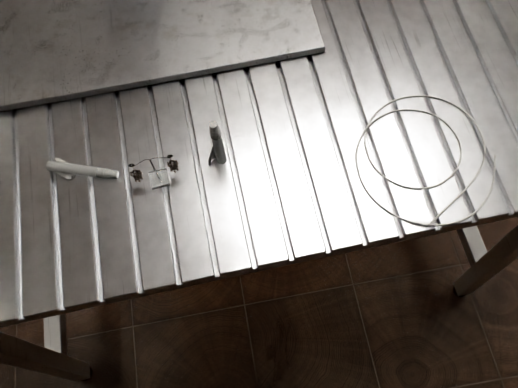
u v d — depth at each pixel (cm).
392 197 87.5
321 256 85.7
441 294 154.3
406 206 86.6
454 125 92.4
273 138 92.5
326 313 153.0
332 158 90.6
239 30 100.1
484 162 89.4
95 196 89.1
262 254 84.1
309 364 147.6
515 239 113.0
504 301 153.0
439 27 101.0
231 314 153.8
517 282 155.0
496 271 130.7
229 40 99.3
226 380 146.7
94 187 89.8
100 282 84.4
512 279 155.4
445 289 154.8
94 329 153.4
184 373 147.8
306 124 93.5
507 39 99.8
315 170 89.8
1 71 97.8
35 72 97.5
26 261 84.9
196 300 155.8
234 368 147.8
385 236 84.7
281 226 86.0
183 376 147.5
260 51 98.0
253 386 145.8
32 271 84.2
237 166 90.5
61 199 89.1
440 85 95.8
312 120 93.7
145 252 84.9
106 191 89.4
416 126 92.6
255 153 91.4
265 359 148.5
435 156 90.1
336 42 101.9
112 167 91.2
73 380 143.5
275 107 95.1
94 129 94.3
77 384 147.6
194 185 89.4
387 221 85.7
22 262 84.9
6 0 104.5
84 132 94.8
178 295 156.5
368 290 155.3
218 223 86.5
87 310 155.7
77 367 138.2
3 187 90.3
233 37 99.5
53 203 89.4
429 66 97.5
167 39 99.8
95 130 94.3
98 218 87.5
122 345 151.4
